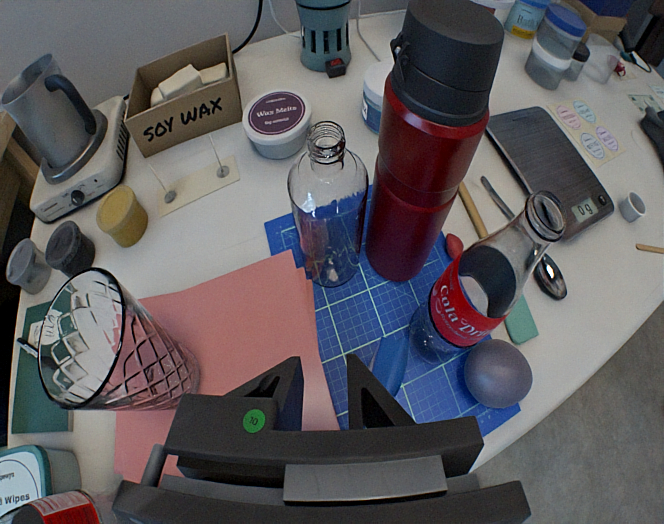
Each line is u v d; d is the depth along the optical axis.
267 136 0.388
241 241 0.374
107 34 0.461
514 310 0.314
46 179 0.380
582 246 0.349
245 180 0.416
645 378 0.873
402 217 0.244
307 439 0.069
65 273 0.341
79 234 0.342
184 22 0.517
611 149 0.432
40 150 0.351
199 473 0.073
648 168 0.415
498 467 0.831
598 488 0.738
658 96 0.532
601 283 0.324
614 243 0.348
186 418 0.074
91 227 0.399
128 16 0.456
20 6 0.334
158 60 0.461
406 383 0.292
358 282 0.341
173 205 0.404
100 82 0.523
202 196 0.408
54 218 0.399
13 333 0.489
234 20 0.556
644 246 0.341
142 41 0.506
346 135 0.445
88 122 0.355
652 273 0.323
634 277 0.323
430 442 0.065
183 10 0.498
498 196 0.385
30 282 0.333
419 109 0.168
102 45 0.471
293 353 0.274
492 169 0.411
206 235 0.380
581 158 0.398
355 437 0.068
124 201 0.355
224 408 0.076
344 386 0.294
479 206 0.383
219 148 0.448
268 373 0.109
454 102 0.155
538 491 0.776
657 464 0.720
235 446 0.068
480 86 0.148
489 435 0.265
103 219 0.345
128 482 0.059
